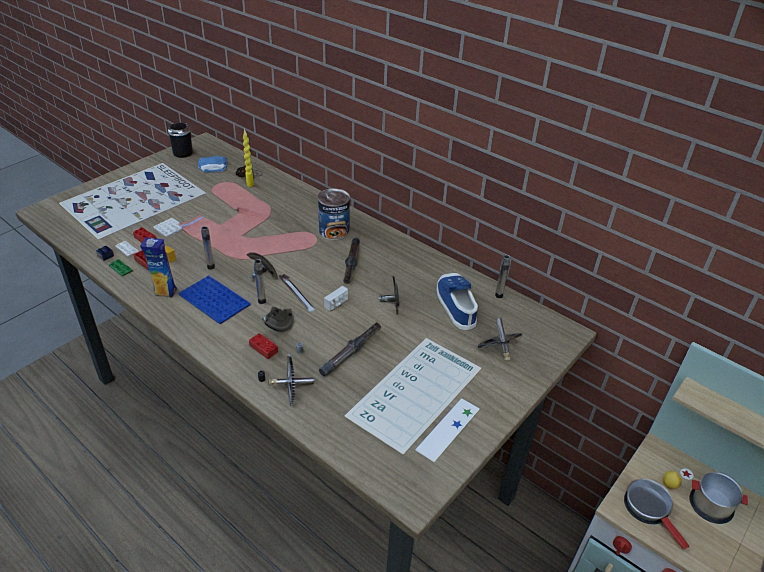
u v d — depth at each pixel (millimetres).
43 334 2521
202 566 1821
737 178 1209
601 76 1292
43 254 2910
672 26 1158
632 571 1433
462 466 1260
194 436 2164
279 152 2123
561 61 1333
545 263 1614
